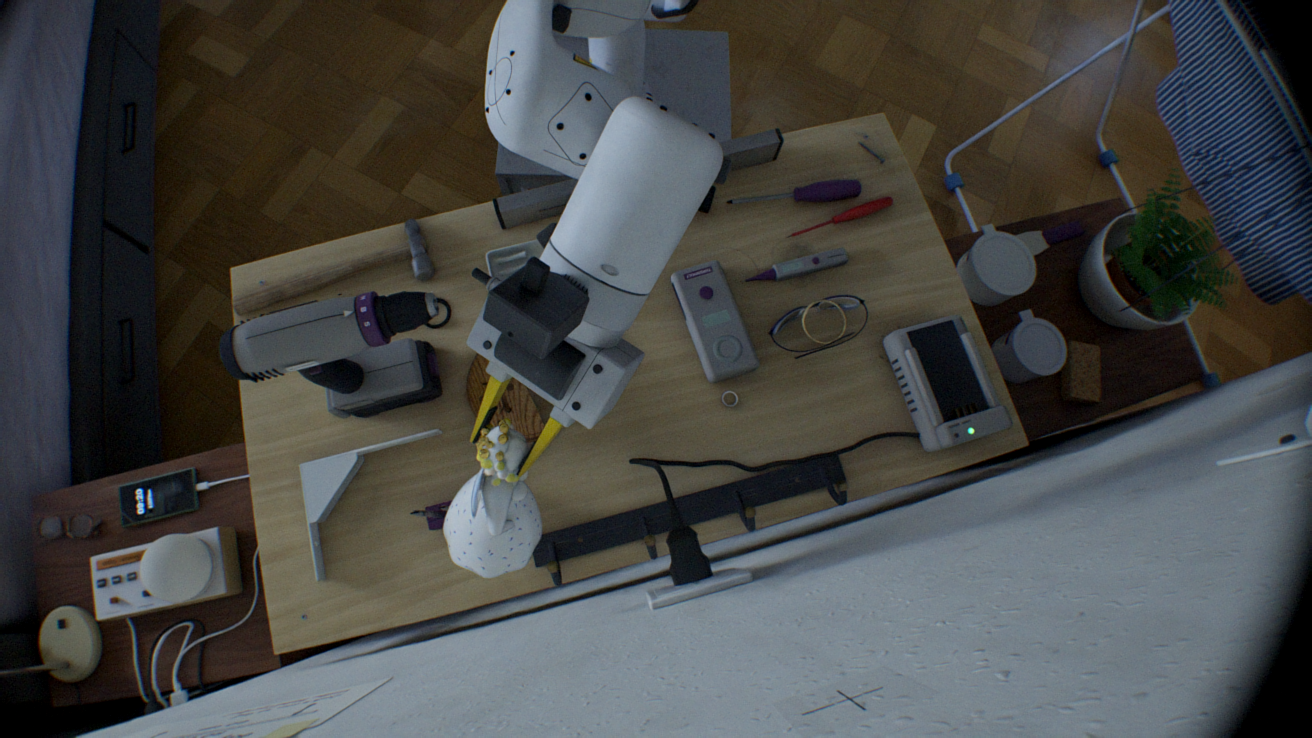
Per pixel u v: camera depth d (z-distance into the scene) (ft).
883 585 1.096
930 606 0.845
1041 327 3.125
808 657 0.783
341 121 6.077
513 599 3.759
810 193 2.876
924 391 2.506
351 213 5.786
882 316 2.781
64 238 4.464
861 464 2.598
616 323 1.318
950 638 0.674
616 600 2.138
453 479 2.586
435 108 6.108
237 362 1.923
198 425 5.224
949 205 5.800
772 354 2.733
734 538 3.826
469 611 3.691
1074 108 6.142
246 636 3.154
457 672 1.436
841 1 6.499
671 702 0.755
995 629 0.650
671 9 2.919
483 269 2.849
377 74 6.235
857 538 1.950
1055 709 0.417
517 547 1.750
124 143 5.301
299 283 2.756
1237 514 0.701
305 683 1.895
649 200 1.190
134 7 5.775
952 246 3.525
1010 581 0.830
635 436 2.634
